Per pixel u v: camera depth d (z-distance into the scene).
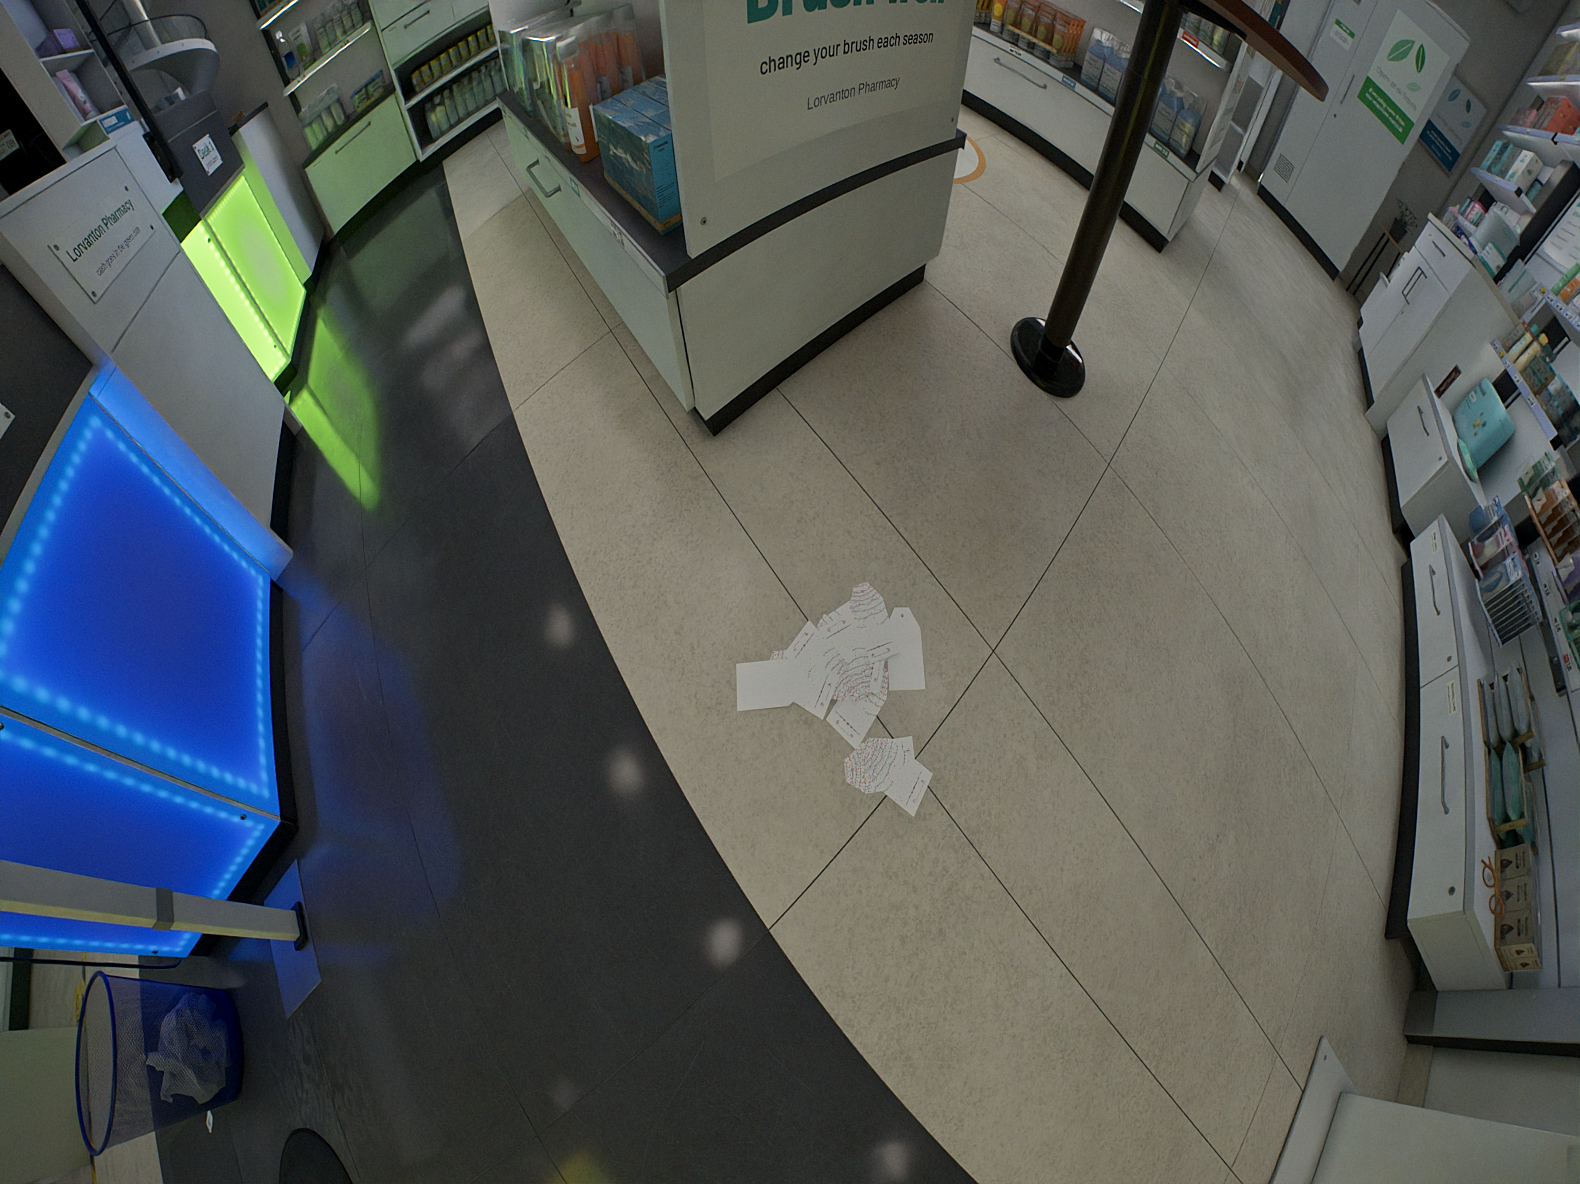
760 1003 0.541
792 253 0.745
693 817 0.640
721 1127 0.459
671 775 0.662
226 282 0.635
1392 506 1.004
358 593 0.728
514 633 0.730
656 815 0.637
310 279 1.254
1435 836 0.389
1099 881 0.605
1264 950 0.509
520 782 0.632
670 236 0.637
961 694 0.729
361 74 1.202
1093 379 1.040
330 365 1.047
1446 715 0.475
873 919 0.595
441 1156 0.345
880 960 0.571
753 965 0.562
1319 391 1.244
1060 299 0.913
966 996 0.547
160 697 0.241
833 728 0.703
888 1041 0.523
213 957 0.309
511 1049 0.459
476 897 0.547
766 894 0.604
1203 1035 0.469
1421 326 0.855
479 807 0.606
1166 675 0.743
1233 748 0.679
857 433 0.922
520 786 0.630
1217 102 1.052
